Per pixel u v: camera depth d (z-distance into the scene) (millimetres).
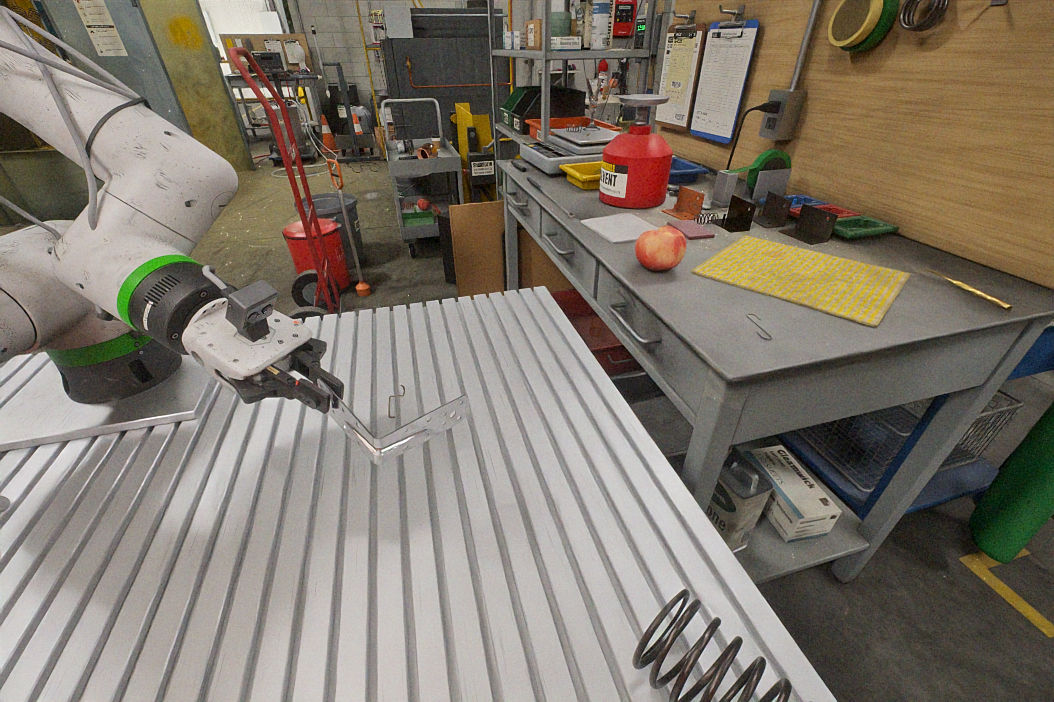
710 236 1021
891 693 1066
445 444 650
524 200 1528
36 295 578
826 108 1132
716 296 793
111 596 477
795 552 1143
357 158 5906
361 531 536
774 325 710
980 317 723
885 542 1381
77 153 517
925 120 932
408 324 949
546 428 692
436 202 3746
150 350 739
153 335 513
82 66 3512
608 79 6368
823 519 1129
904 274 845
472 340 878
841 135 1106
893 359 739
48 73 492
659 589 477
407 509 560
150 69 3623
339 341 879
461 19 3768
